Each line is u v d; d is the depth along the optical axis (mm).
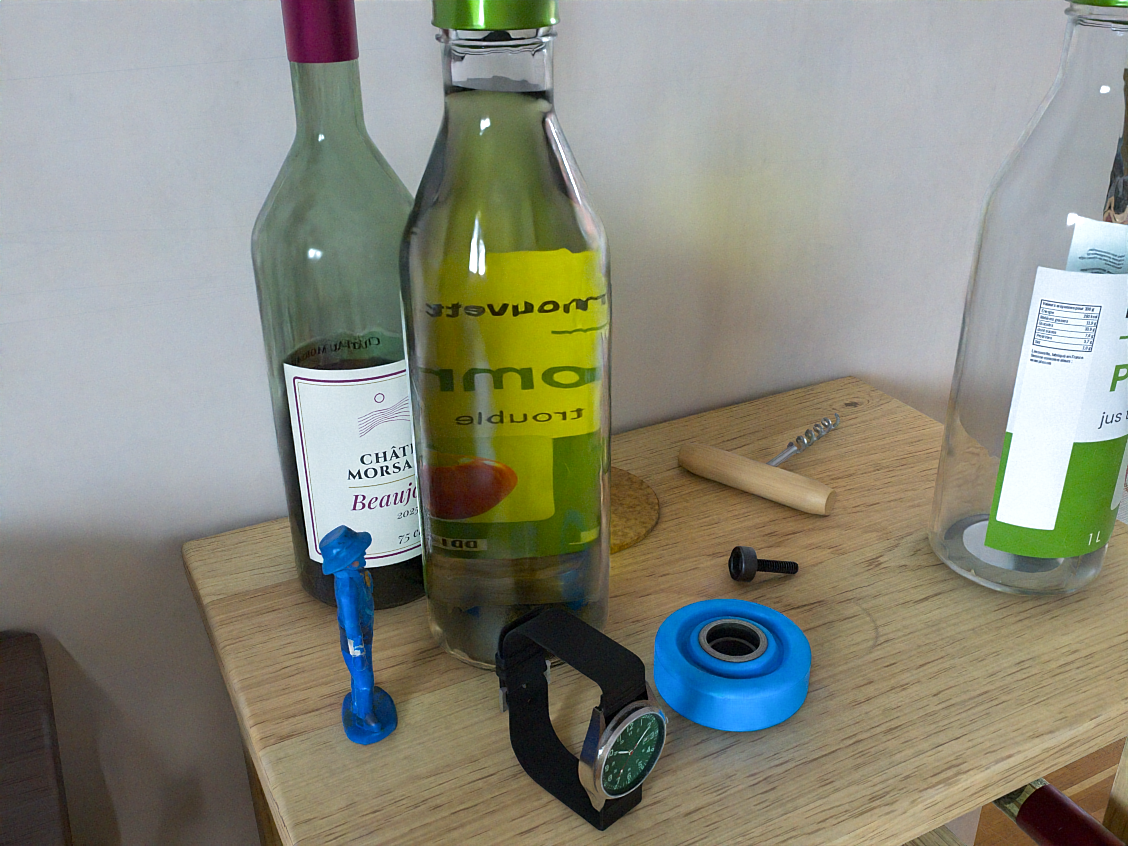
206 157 508
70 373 519
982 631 490
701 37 603
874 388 721
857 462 631
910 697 452
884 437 658
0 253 484
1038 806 540
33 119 469
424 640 488
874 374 774
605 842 386
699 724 438
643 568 537
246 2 489
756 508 587
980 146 733
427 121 550
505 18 363
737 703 423
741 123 638
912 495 597
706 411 715
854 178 694
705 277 670
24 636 542
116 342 523
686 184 637
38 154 475
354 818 396
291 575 534
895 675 464
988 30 696
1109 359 454
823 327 733
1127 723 453
